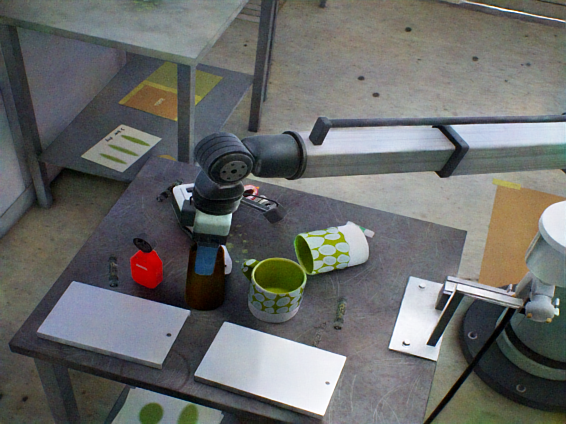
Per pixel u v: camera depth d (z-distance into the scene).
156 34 1.866
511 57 3.478
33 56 2.217
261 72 2.667
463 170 1.228
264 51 2.591
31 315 1.223
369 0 3.752
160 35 1.864
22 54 2.156
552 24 3.730
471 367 1.439
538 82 3.344
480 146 1.192
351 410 1.148
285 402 1.129
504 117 1.210
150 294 1.276
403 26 3.596
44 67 2.302
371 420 1.139
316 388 1.151
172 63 2.734
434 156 1.180
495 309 2.311
